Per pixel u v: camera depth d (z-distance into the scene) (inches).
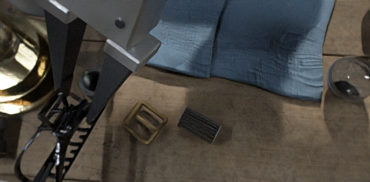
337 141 14.10
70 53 10.19
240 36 15.34
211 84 14.90
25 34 13.34
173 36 15.17
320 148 14.03
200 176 13.81
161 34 15.21
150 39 9.08
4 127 13.87
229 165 13.91
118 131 14.39
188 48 14.93
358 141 14.08
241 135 14.24
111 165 14.00
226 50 15.16
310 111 14.48
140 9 7.16
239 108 14.57
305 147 14.05
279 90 14.54
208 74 14.60
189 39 15.10
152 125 14.44
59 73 10.64
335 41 15.36
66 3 8.02
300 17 15.55
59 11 8.55
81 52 15.44
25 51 13.72
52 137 14.37
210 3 15.47
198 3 15.58
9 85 13.32
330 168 13.80
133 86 14.94
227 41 15.29
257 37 15.26
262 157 13.97
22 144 14.31
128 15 7.39
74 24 9.23
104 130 14.42
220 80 14.94
